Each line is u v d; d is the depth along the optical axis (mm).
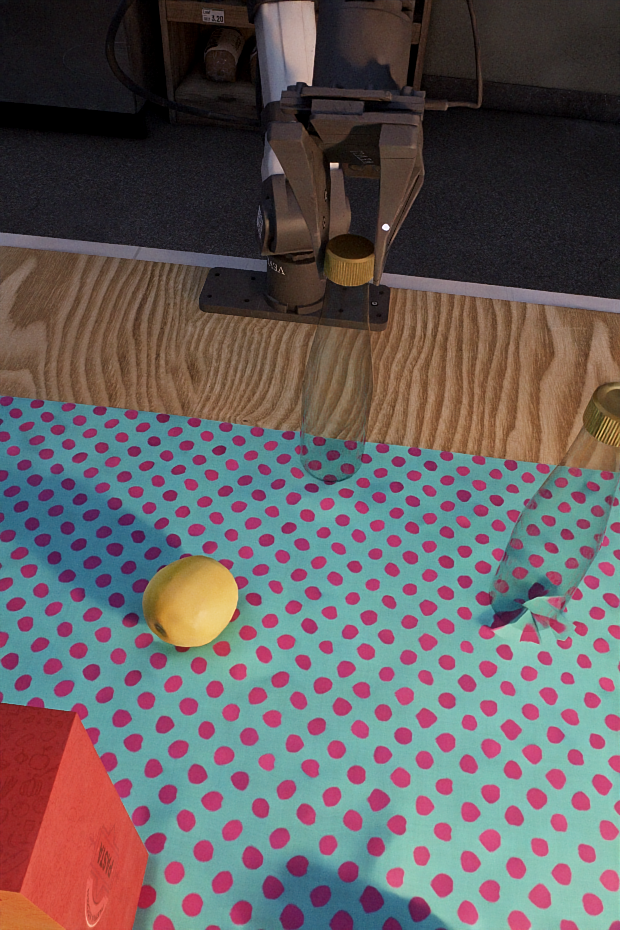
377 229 464
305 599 553
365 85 416
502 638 536
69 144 2491
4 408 669
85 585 552
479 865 438
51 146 2476
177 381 704
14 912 265
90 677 505
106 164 2410
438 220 2271
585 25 2578
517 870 437
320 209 471
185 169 2410
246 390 700
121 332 748
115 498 607
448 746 485
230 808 453
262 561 573
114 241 2116
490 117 2782
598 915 423
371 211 2288
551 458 660
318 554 580
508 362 745
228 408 683
